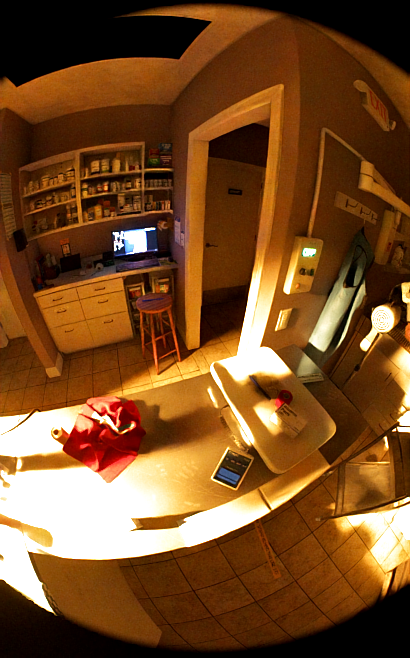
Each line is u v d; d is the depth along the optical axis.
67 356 2.031
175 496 0.453
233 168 1.953
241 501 0.429
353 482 0.846
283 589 0.389
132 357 2.130
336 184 0.563
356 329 1.486
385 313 0.895
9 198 0.804
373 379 1.354
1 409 1.246
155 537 0.334
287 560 0.612
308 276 0.751
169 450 0.578
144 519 0.378
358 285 0.784
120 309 1.998
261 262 0.777
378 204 0.722
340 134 0.410
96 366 1.970
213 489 0.479
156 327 2.586
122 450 0.536
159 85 0.749
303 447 0.526
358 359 1.503
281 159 0.512
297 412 0.638
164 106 1.168
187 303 1.928
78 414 0.613
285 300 0.835
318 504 0.951
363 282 0.795
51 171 1.145
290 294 0.827
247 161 1.937
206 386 0.806
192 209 1.387
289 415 0.572
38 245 1.539
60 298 1.616
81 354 2.085
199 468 0.535
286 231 0.624
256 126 1.623
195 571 0.588
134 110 1.093
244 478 0.509
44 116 0.609
